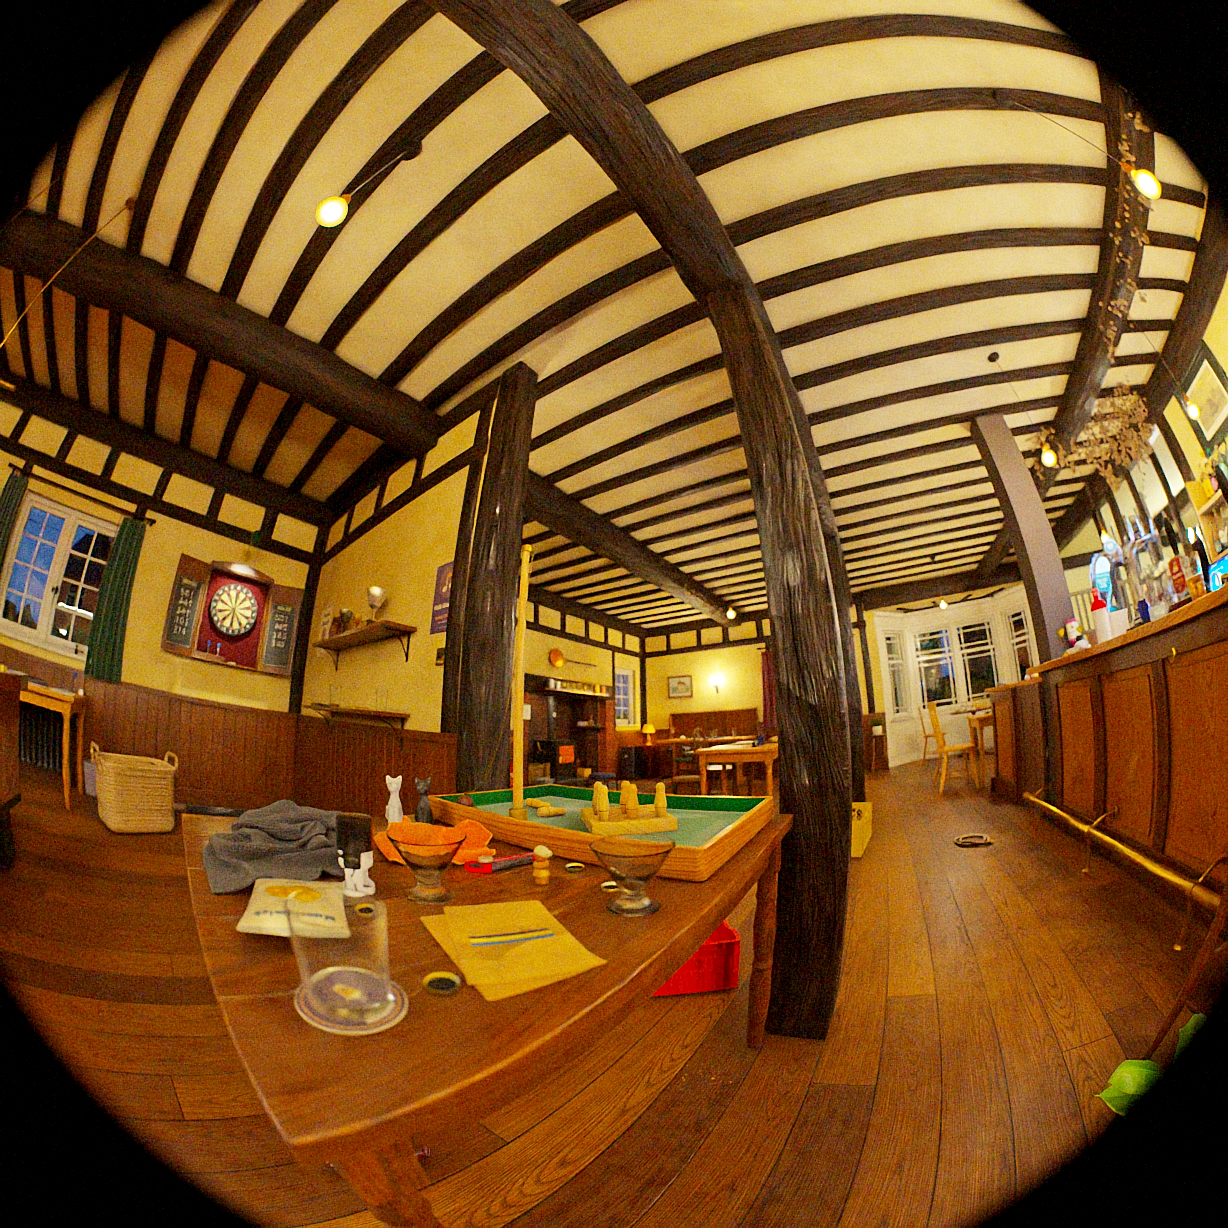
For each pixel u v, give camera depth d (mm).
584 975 289
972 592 5358
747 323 1368
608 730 7145
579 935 372
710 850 558
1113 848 653
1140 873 504
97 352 1024
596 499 3828
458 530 2055
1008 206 792
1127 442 1410
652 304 1858
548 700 6649
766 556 1137
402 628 2022
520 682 864
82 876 487
